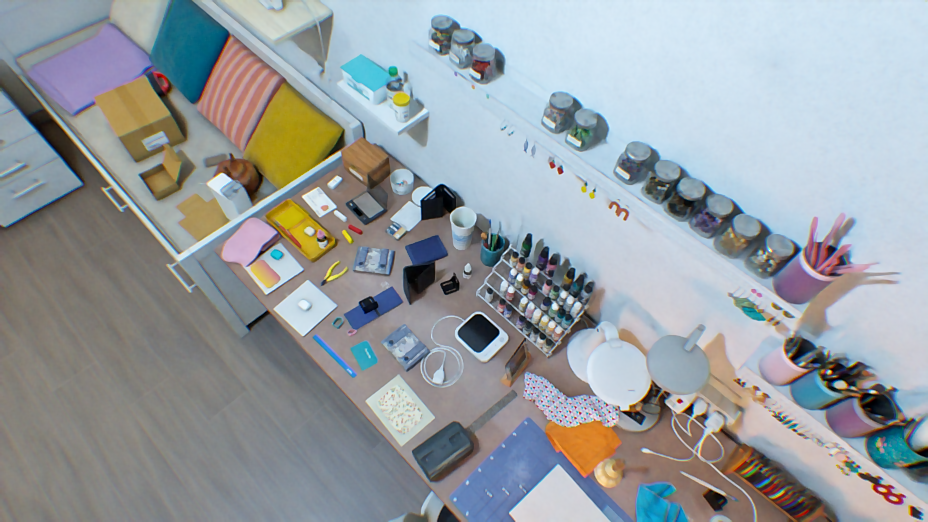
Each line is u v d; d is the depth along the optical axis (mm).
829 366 1087
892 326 1030
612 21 1063
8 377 2378
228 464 2226
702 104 1032
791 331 1142
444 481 1531
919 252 909
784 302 1054
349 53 1915
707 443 1616
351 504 2166
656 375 1266
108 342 2479
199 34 2552
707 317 1399
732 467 1524
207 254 1997
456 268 1898
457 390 1670
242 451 2255
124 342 2482
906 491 1128
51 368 2406
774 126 957
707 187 1144
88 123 2580
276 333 2535
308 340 1736
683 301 1429
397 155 2144
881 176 878
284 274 1850
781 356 1180
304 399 2378
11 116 2452
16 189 2670
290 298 1804
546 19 1180
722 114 1015
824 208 983
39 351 2444
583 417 1628
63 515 2105
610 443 1600
